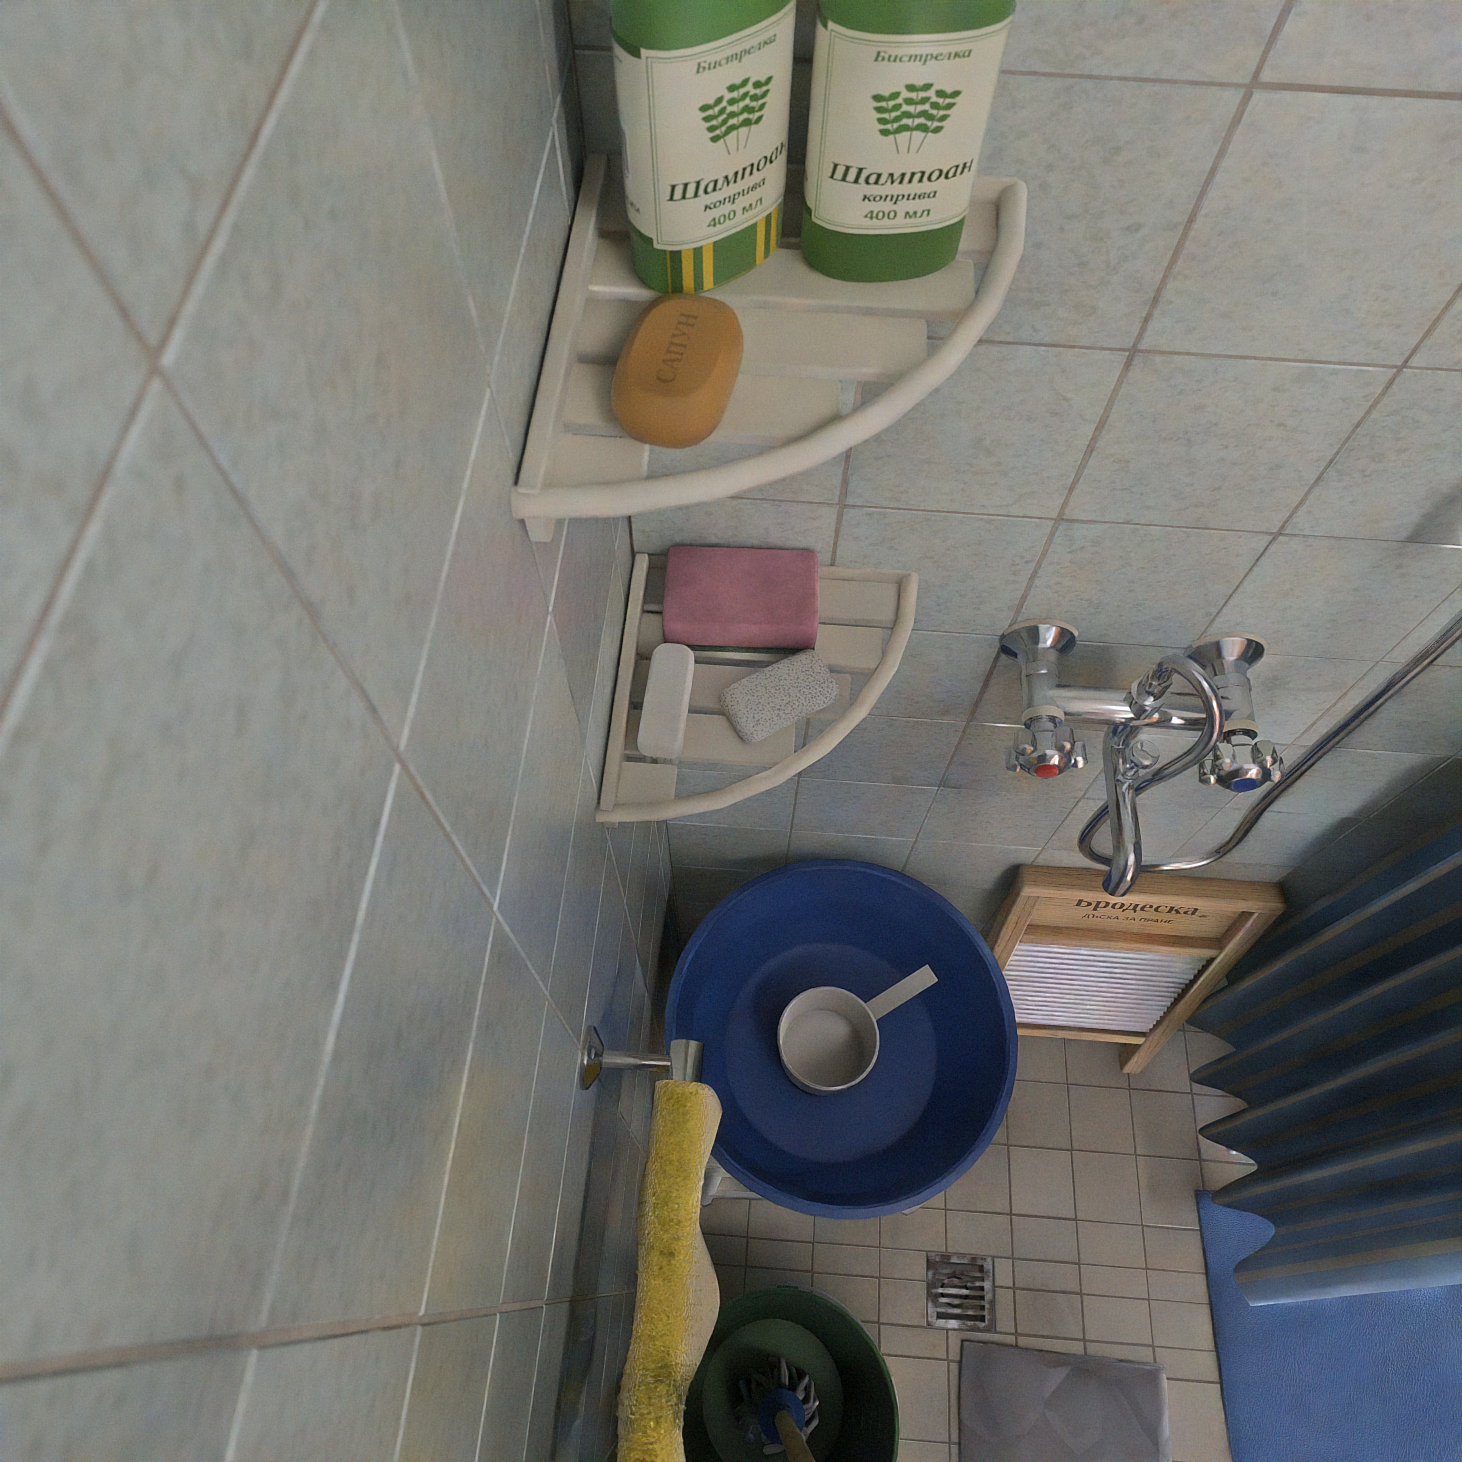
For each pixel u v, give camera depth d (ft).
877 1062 4.326
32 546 0.497
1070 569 2.565
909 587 2.594
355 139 0.825
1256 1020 4.783
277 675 0.757
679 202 1.448
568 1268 2.397
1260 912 4.255
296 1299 0.869
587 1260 2.726
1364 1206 4.075
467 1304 1.459
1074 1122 5.550
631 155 1.413
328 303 0.797
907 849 4.253
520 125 1.305
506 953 1.548
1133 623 2.746
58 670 0.522
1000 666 2.979
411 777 1.079
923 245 1.564
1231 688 2.728
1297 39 1.471
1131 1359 5.063
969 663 2.976
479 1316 1.549
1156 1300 5.182
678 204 1.450
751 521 2.490
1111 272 1.823
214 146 0.628
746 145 1.426
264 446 0.714
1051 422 2.142
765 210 1.542
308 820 0.827
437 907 1.188
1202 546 2.453
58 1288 0.556
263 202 0.690
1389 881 3.970
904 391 1.475
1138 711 2.682
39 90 0.481
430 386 1.041
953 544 2.512
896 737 3.404
